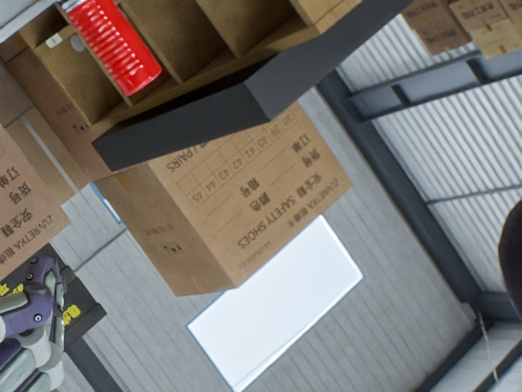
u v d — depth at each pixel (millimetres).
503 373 19021
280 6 988
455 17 8945
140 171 3093
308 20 875
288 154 3158
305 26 888
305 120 3182
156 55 1188
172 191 3052
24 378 539
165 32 1074
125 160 1189
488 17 8617
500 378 18977
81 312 3046
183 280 3303
